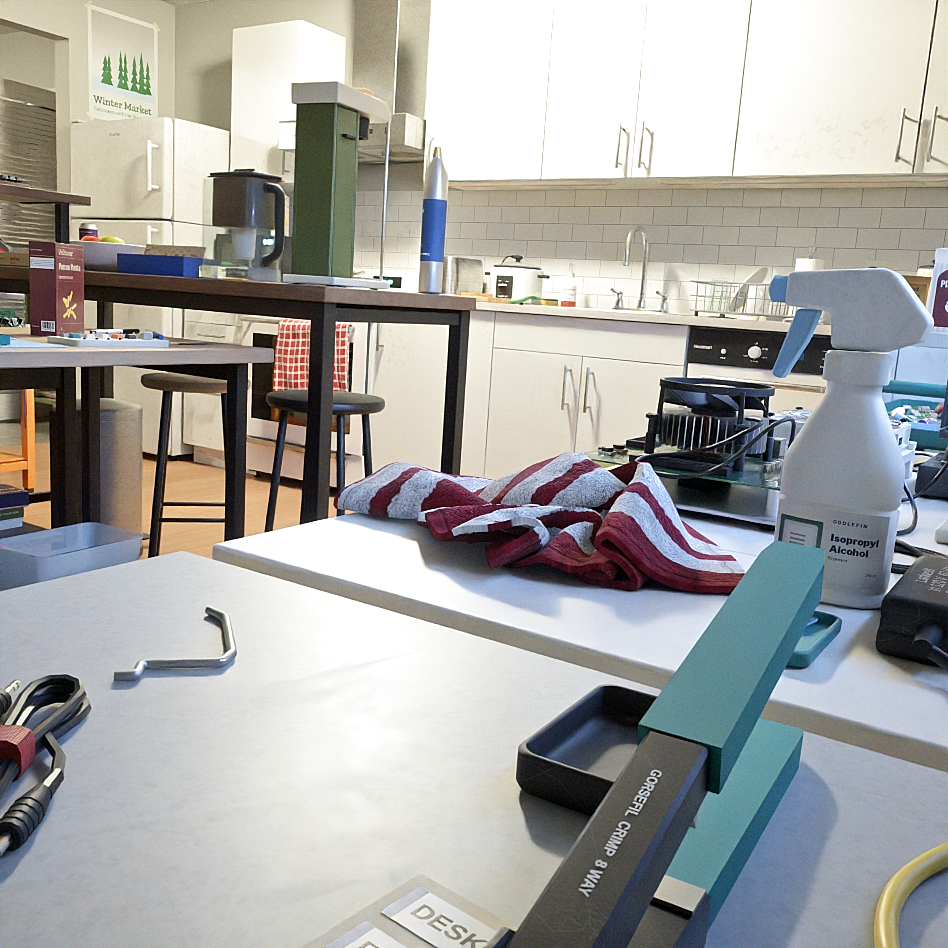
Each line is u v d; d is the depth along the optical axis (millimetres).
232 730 321
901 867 266
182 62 5388
